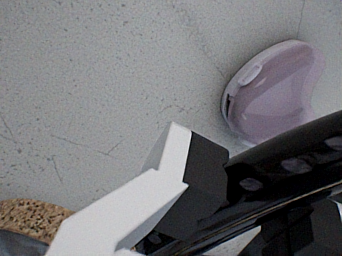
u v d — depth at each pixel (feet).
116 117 0.723
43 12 0.558
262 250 0.271
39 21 0.563
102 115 0.707
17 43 0.568
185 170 0.208
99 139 0.737
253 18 0.720
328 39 0.837
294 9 0.748
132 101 0.716
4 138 0.651
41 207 0.418
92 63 0.637
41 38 0.579
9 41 0.562
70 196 0.792
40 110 0.648
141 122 0.755
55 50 0.598
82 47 0.614
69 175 0.758
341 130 0.200
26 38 0.569
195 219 0.224
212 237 0.269
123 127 0.744
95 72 0.649
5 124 0.637
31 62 0.594
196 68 0.733
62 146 0.710
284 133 0.234
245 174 0.237
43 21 0.565
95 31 0.607
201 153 0.227
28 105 0.634
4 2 0.529
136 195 0.176
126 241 0.175
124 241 0.169
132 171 0.825
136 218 0.165
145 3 0.614
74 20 0.583
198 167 0.216
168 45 0.678
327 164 0.203
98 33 0.611
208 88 0.776
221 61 0.749
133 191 0.177
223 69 0.763
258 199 0.232
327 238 0.229
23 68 0.594
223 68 0.761
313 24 0.792
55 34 0.584
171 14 0.645
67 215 0.410
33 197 0.753
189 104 0.780
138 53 0.662
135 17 0.621
